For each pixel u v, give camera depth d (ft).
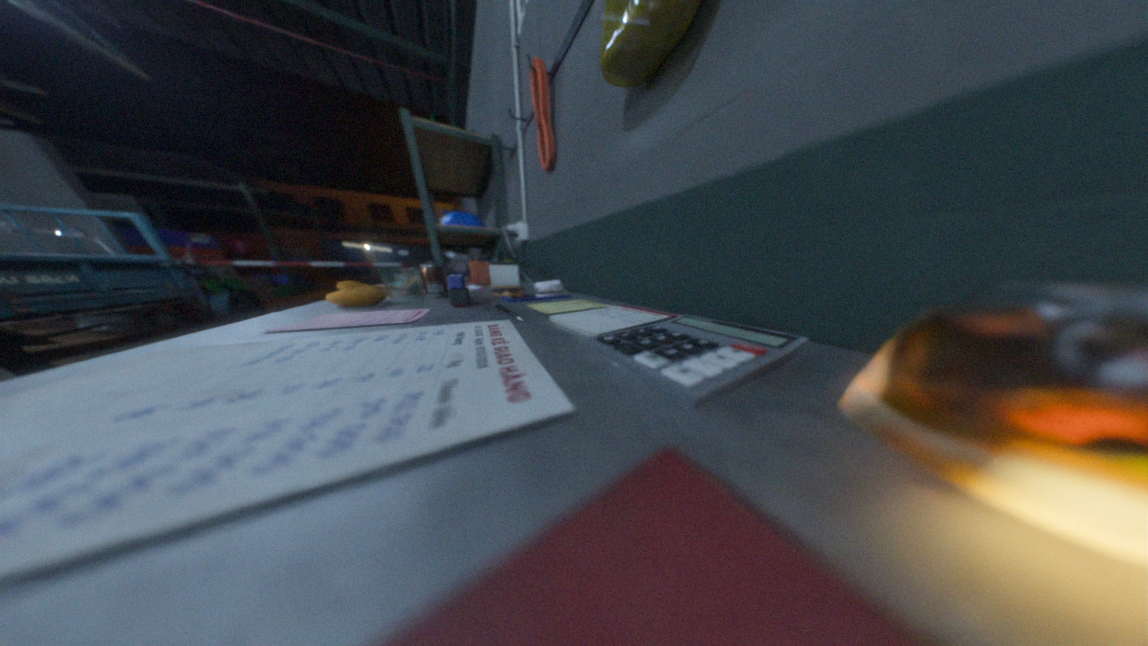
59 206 7.147
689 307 1.093
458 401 0.373
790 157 0.697
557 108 1.842
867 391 0.320
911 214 0.534
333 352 0.590
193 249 11.064
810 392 0.411
